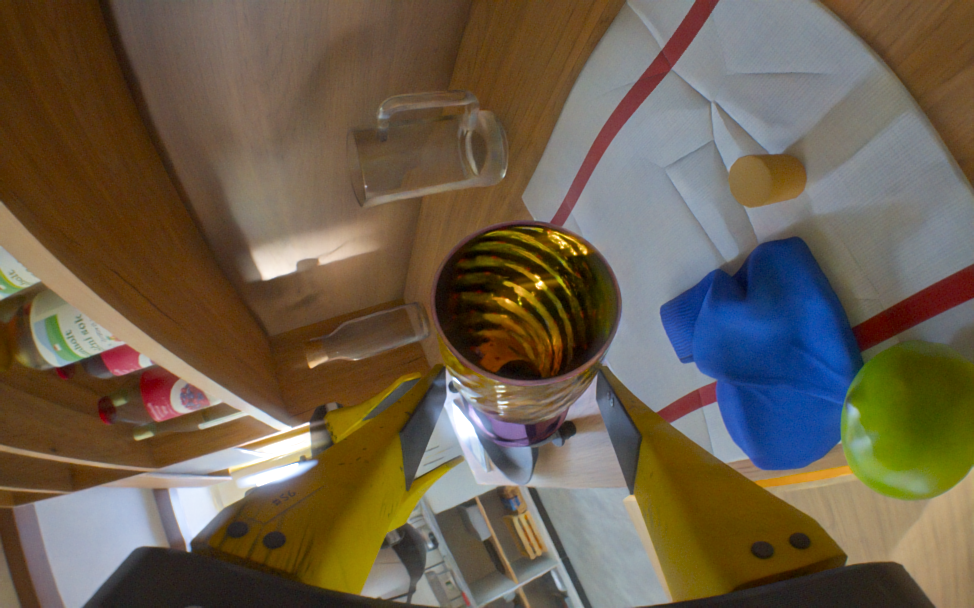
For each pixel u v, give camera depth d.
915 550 0.231
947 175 0.094
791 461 0.198
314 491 0.074
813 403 0.180
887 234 0.128
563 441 0.422
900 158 0.112
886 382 0.104
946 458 0.077
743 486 0.074
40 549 0.589
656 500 0.089
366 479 0.084
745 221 0.199
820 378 0.169
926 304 0.116
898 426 0.093
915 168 0.107
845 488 0.321
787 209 0.174
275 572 0.051
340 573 0.063
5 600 0.343
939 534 0.207
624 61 0.235
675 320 0.254
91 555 0.935
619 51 0.235
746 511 0.065
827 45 0.123
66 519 0.881
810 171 0.156
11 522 0.515
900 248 0.124
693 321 0.240
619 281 0.310
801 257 0.165
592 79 0.266
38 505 0.742
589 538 2.497
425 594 2.944
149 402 0.458
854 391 0.120
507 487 3.104
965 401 0.076
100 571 0.940
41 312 0.233
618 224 0.293
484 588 2.854
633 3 0.208
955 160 0.089
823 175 0.150
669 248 0.256
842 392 0.154
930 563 0.211
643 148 0.249
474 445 0.811
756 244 0.196
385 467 0.095
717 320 0.206
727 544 0.057
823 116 0.140
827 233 0.157
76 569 0.793
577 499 2.502
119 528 1.247
